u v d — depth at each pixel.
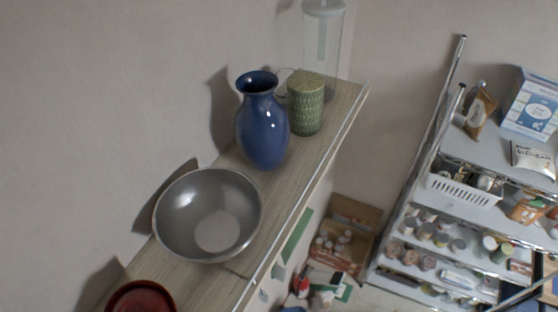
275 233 0.508
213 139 0.592
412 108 1.430
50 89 0.259
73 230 0.338
